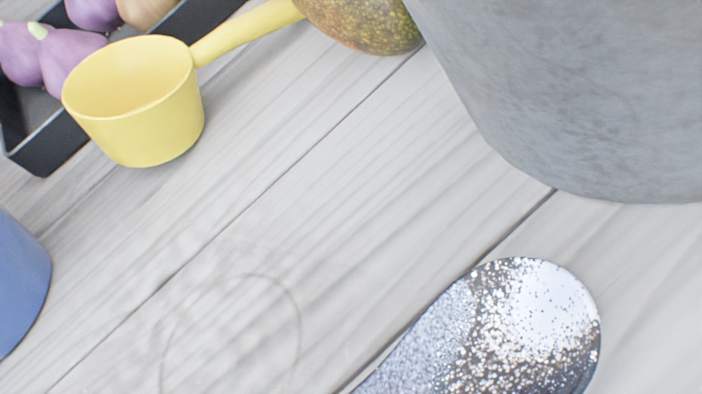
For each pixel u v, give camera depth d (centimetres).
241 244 29.8
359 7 28.0
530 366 19.8
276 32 38.0
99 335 31.2
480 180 25.3
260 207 30.5
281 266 27.9
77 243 36.2
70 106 32.5
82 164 40.6
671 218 20.8
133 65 36.5
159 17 41.5
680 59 15.0
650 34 14.4
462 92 22.2
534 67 16.8
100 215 36.6
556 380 18.8
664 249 20.4
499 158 25.4
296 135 32.1
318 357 24.5
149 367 28.4
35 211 40.2
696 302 19.1
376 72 31.8
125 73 36.6
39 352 32.7
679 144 17.8
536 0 14.6
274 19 34.7
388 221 26.4
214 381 26.2
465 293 21.1
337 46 34.5
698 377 18.1
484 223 24.1
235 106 36.0
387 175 27.7
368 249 26.1
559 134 19.2
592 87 16.5
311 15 29.8
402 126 28.9
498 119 21.1
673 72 15.4
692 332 18.8
